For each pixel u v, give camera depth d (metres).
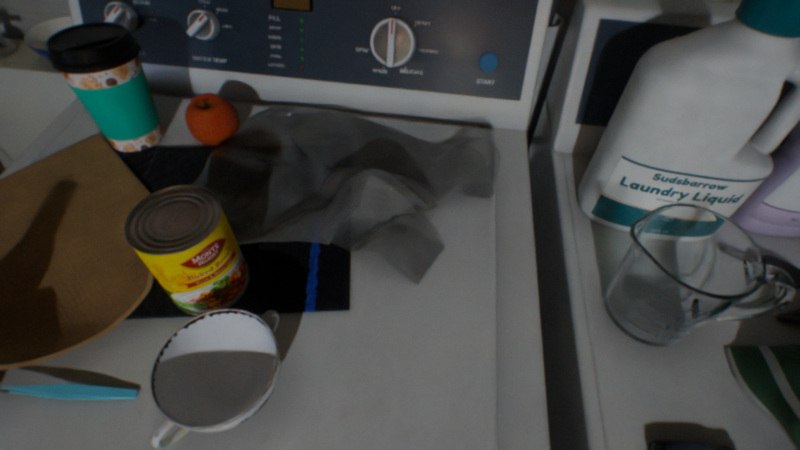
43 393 0.380
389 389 0.396
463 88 0.642
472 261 0.486
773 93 0.389
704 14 0.554
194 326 0.374
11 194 0.513
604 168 0.504
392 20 0.580
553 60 0.812
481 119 0.663
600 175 0.513
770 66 0.377
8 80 0.829
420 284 0.465
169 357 0.362
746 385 0.425
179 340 0.368
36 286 0.437
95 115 0.522
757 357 0.432
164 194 0.391
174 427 0.369
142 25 0.644
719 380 0.436
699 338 0.464
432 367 0.410
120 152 0.565
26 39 0.781
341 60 0.640
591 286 0.499
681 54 0.407
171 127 0.605
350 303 0.448
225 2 0.622
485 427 0.379
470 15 0.602
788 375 0.401
